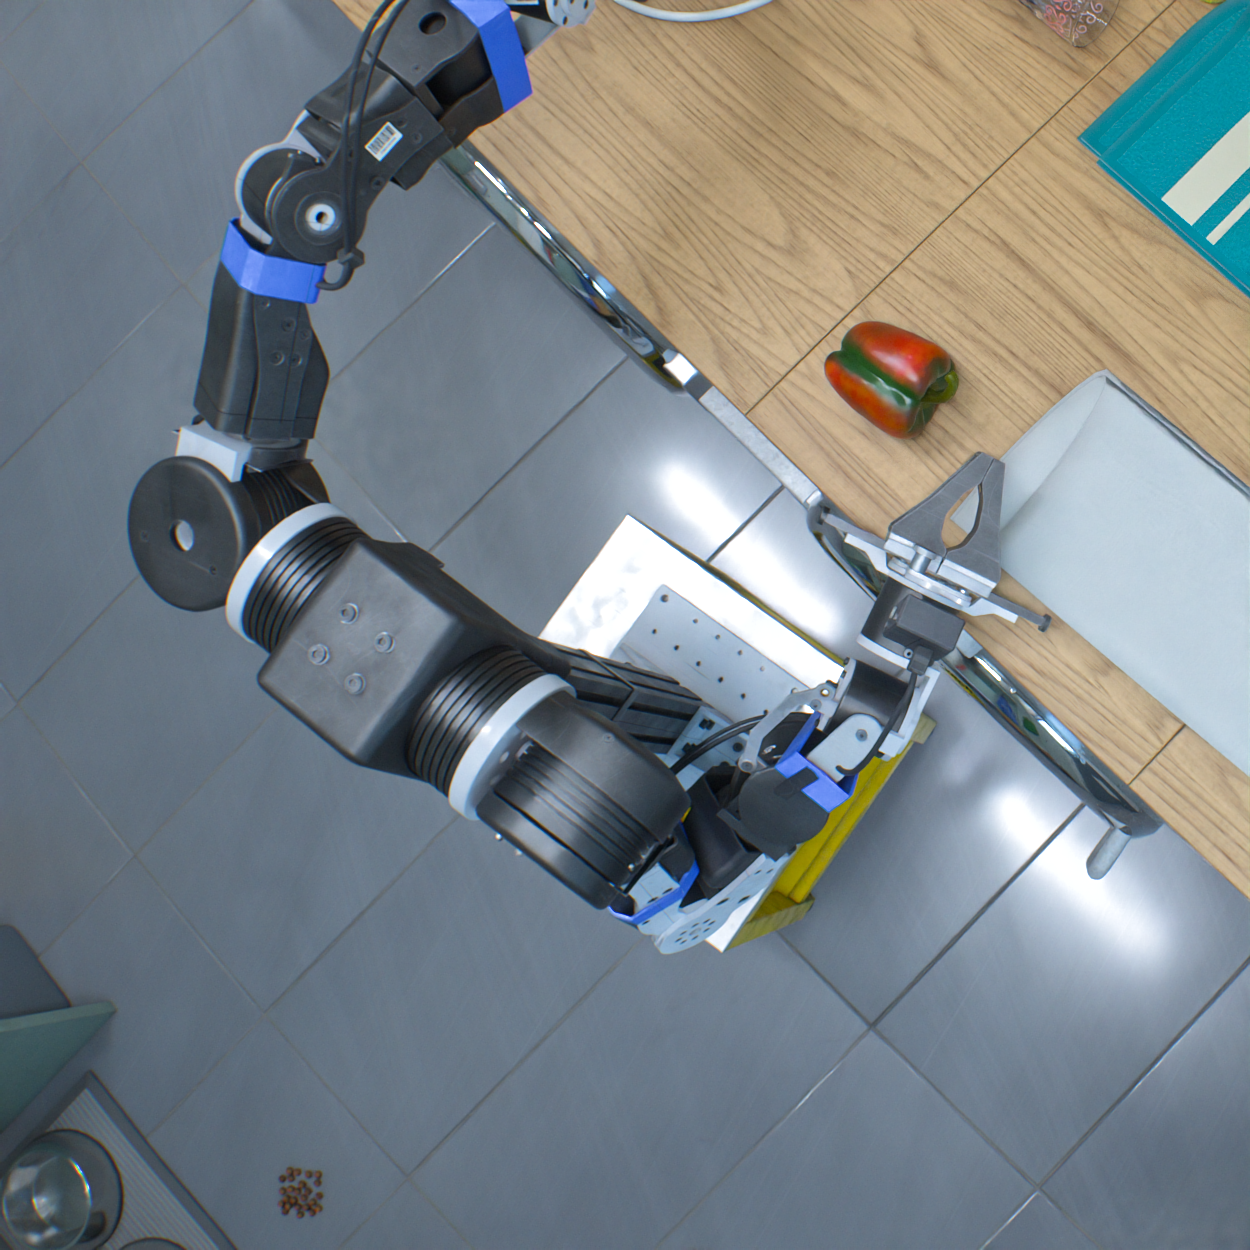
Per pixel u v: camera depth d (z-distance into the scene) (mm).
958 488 1082
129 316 2220
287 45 2327
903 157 1226
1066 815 2069
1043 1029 2003
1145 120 1211
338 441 2178
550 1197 1942
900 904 2039
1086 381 1182
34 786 2053
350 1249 1917
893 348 1115
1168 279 1204
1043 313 1197
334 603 891
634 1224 1936
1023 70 1244
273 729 2080
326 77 2314
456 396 2196
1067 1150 1967
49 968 1994
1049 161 1226
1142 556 1148
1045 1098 1982
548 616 2124
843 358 1128
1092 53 1248
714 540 2151
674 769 1151
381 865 2039
